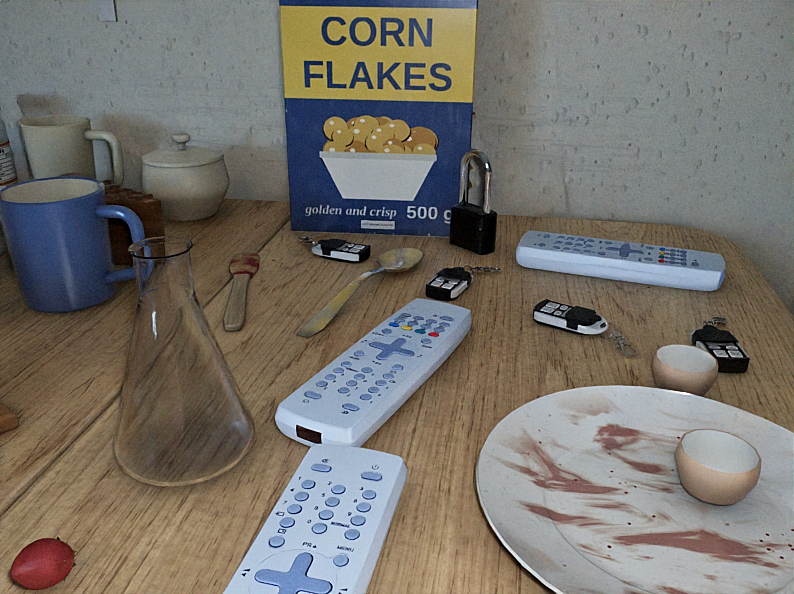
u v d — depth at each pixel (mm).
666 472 401
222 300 620
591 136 829
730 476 358
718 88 787
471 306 615
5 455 420
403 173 748
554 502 377
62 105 920
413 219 767
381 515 345
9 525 367
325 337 560
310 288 646
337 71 712
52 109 924
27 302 591
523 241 700
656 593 322
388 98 718
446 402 477
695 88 791
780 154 804
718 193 832
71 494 389
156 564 344
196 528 367
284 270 684
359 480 368
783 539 354
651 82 796
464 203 739
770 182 818
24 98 925
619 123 819
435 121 724
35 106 927
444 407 471
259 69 861
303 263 701
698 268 640
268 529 335
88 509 379
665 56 783
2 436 437
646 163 832
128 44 874
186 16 849
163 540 359
